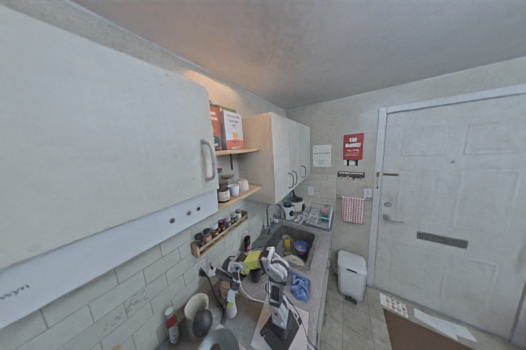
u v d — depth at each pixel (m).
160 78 0.337
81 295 0.442
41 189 0.209
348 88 1.250
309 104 1.666
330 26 0.569
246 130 0.968
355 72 0.967
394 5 0.499
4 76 0.184
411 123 1.251
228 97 0.971
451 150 1.150
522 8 0.549
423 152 1.239
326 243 1.201
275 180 0.918
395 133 1.320
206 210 0.486
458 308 1.280
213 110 0.674
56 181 0.220
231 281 0.702
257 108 1.290
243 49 0.665
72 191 0.233
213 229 0.828
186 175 0.400
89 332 0.459
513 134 0.982
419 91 1.193
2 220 0.186
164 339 0.653
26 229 0.200
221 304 0.775
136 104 0.300
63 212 0.226
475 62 0.948
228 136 0.753
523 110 0.949
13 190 0.191
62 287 0.239
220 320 0.711
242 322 0.696
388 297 1.535
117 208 0.280
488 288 1.161
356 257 1.606
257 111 1.292
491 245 1.117
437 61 0.900
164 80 0.345
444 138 1.159
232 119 0.775
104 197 0.264
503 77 0.969
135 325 0.562
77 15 0.423
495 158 1.041
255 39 0.609
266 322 0.670
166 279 0.658
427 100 1.169
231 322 0.700
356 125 1.477
